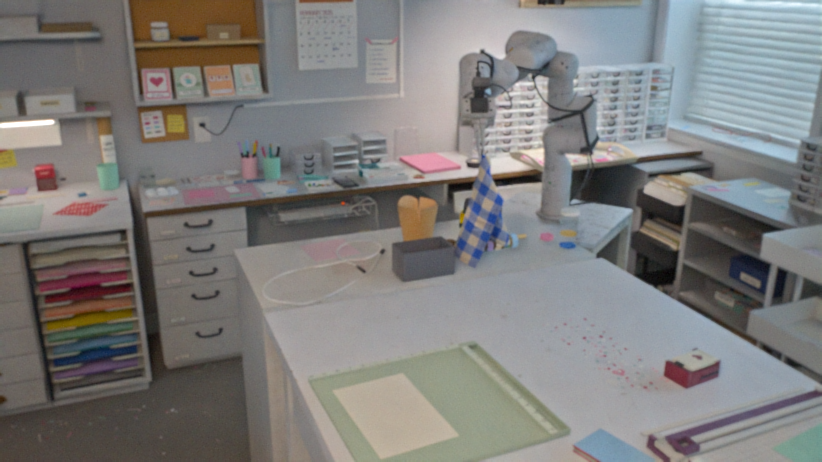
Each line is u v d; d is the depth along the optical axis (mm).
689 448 1127
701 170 3793
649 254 3532
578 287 1773
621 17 3903
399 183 3224
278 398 1752
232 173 3367
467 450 1161
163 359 3250
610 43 3929
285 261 1927
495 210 1802
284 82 3350
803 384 1364
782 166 3340
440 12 3521
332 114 3482
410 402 1288
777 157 3348
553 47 2114
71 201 2908
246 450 2642
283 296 1723
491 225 1814
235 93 3116
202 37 3154
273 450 1790
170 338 3072
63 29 2754
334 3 3315
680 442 1151
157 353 3300
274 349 1707
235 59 3233
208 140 3301
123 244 2821
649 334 1548
